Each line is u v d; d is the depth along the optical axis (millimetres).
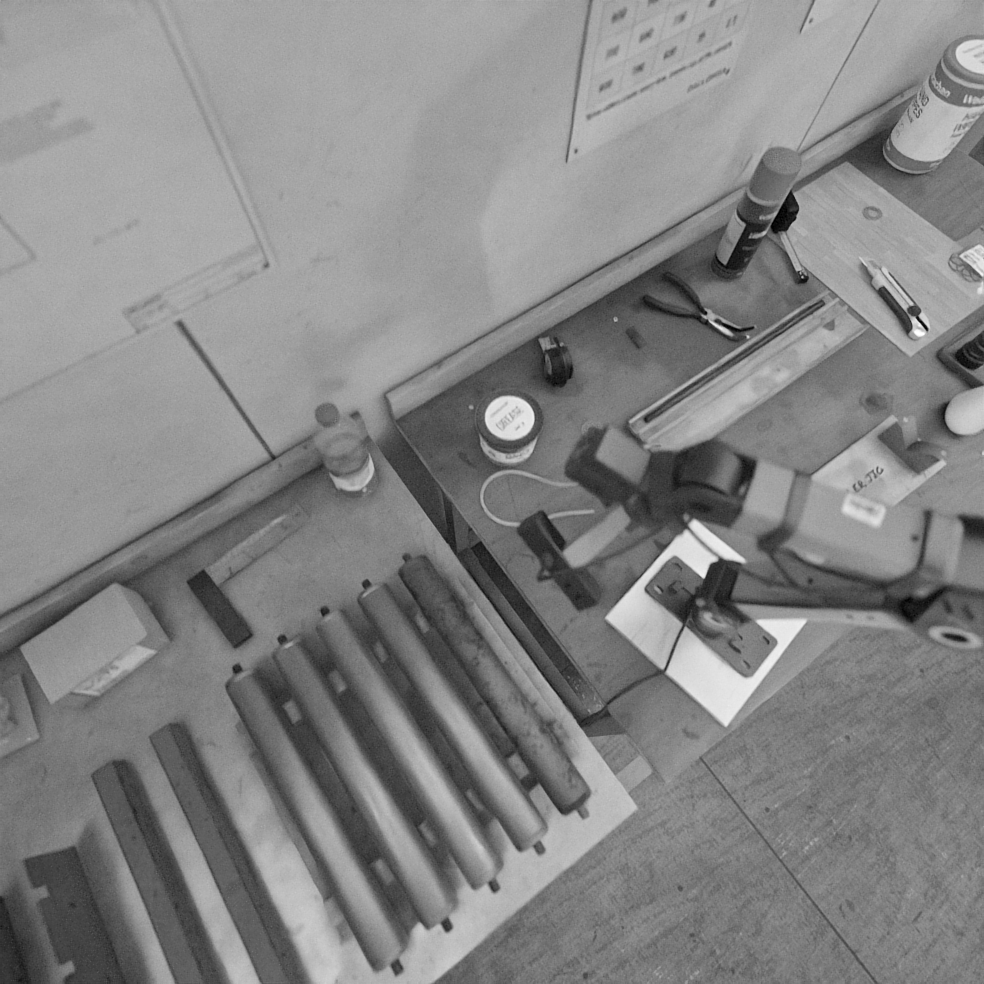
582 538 683
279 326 747
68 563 858
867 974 1458
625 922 1493
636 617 909
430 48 582
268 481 957
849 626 914
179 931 742
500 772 783
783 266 1177
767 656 878
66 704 830
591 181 891
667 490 613
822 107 1132
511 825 760
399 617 859
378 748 837
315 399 906
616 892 1516
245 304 689
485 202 793
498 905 777
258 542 957
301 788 773
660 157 947
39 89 431
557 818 815
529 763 796
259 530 965
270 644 902
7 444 645
